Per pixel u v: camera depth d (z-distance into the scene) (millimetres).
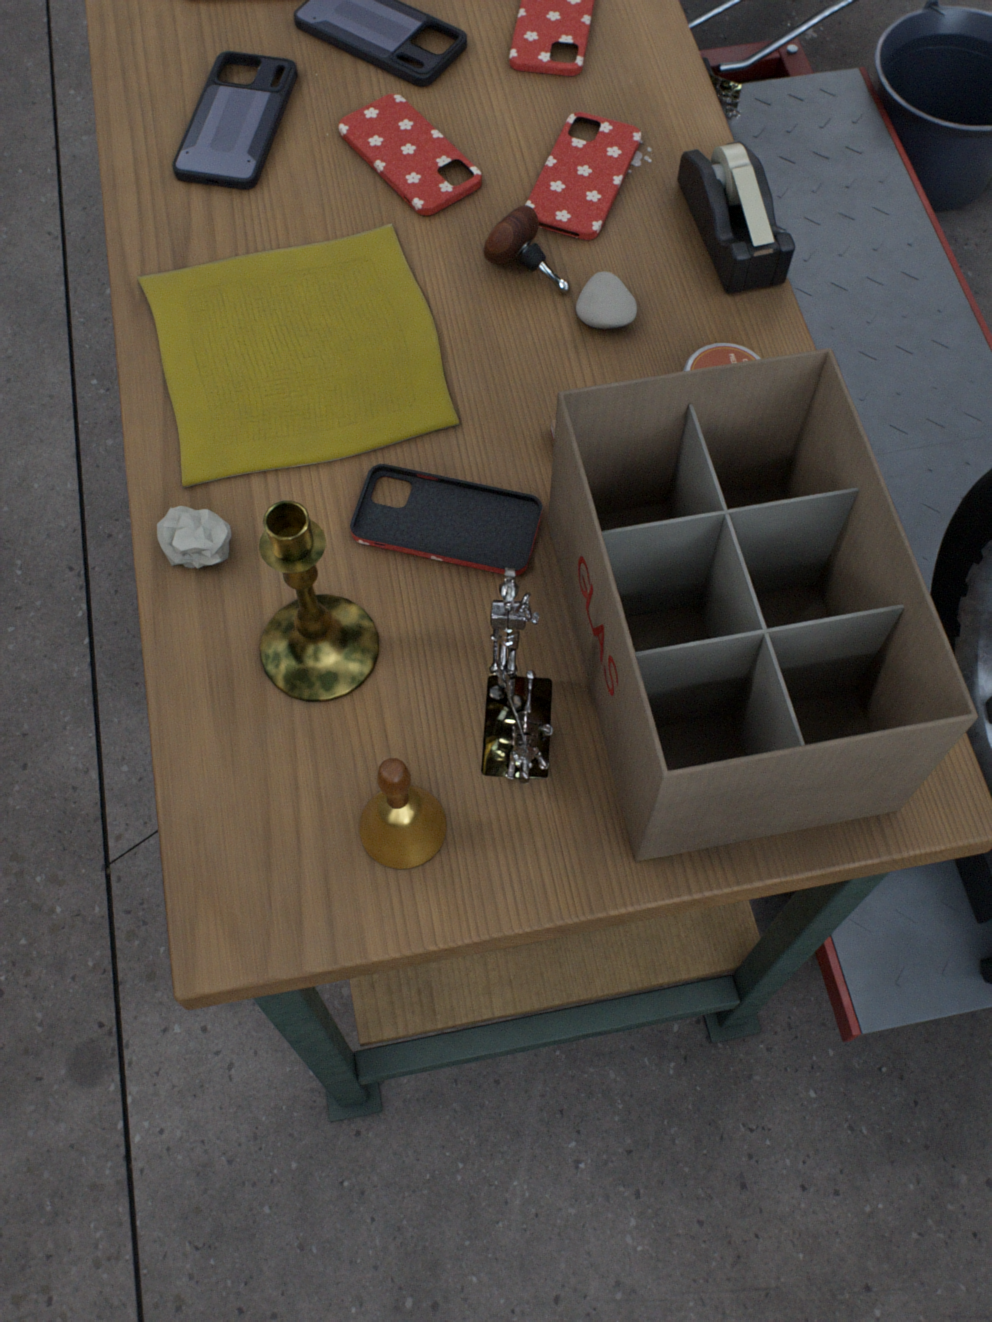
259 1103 1714
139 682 1986
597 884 943
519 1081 1727
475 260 1206
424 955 930
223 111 1274
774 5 2666
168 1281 1620
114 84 1310
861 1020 1580
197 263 1204
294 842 957
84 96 2548
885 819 965
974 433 1966
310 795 973
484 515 1079
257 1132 1698
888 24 2641
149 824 1885
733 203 1183
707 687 943
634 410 956
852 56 2599
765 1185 1670
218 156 1247
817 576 1038
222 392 1134
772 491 1088
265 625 1037
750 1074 1731
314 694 1004
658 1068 1734
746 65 2457
